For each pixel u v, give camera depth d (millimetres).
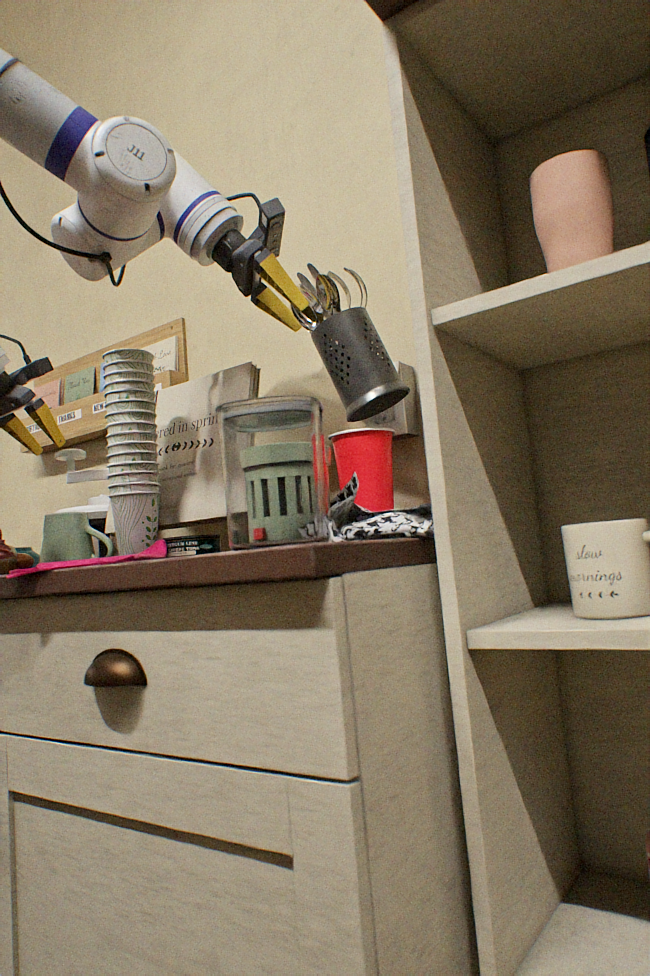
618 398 888
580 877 868
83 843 807
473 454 783
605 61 850
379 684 644
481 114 933
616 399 890
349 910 580
